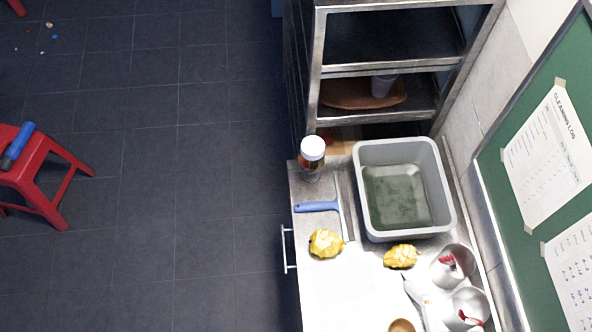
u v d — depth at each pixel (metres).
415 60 1.332
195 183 2.562
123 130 2.713
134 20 3.120
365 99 1.634
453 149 1.536
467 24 1.363
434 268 1.393
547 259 1.027
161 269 2.335
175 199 2.516
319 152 1.434
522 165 1.099
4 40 3.018
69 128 2.714
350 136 1.868
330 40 1.421
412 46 1.416
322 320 1.382
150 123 2.739
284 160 2.639
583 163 0.886
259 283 2.311
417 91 1.661
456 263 1.370
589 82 0.854
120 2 3.194
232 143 2.685
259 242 2.410
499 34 1.188
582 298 0.920
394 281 1.442
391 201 1.545
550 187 0.996
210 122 2.750
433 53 1.404
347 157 1.644
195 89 2.860
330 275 1.446
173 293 2.282
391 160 1.610
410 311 1.400
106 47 3.005
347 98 1.635
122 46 3.011
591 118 0.856
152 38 3.047
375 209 1.527
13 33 3.047
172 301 2.263
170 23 3.111
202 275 2.325
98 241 2.398
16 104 2.786
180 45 3.023
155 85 2.869
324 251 1.421
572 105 0.906
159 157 2.634
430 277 1.440
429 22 1.464
